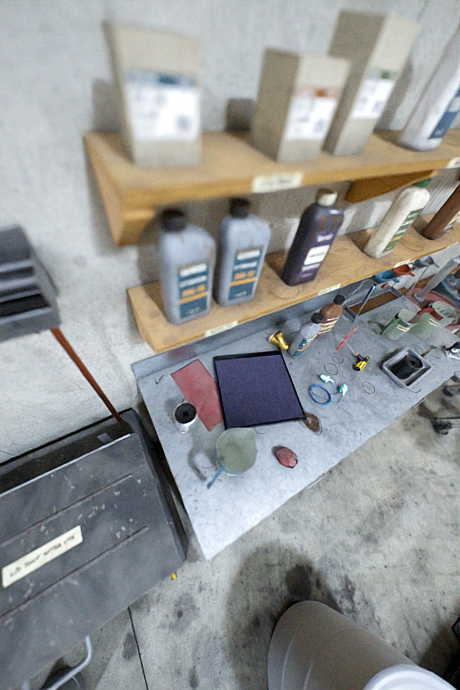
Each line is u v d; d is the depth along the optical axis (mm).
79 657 1066
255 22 362
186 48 240
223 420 851
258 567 1310
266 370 995
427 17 478
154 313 555
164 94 258
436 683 662
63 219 426
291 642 985
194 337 535
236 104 427
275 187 350
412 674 666
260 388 937
